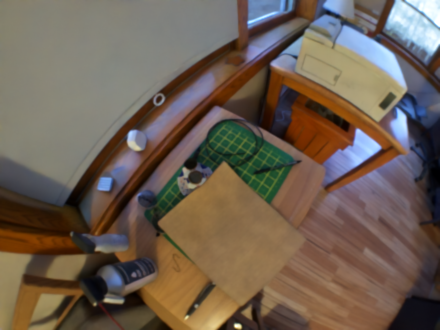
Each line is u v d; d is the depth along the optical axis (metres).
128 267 0.230
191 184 0.336
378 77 0.297
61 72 0.162
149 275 0.271
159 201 0.377
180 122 0.444
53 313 0.232
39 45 0.095
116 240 0.298
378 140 0.474
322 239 0.926
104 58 0.221
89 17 0.137
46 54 0.117
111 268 0.195
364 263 0.783
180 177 0.371
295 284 0.831
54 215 0.253
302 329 0.668
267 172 0.380
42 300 0.188
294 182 0.367
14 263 0.115
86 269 0.372
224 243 0.322
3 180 0.121
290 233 0.317
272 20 0.664
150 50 0.295
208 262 0.304
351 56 0.320
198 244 0.325
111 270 0.191
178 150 0.432
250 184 0.372
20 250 0.127
